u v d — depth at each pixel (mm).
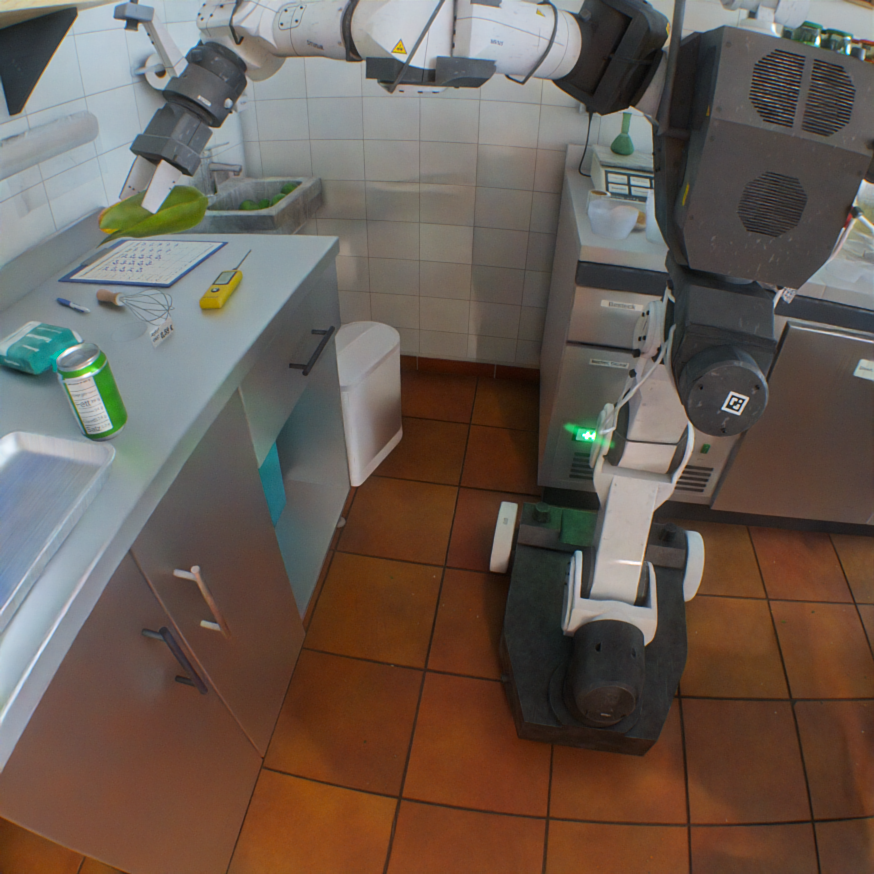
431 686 1320
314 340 1144
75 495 576
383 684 1323
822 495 1474
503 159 1770
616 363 1348
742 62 461
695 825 1023
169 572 674
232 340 836
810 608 1450
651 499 1147
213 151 1676
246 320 885
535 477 1895
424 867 985
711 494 1588
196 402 714
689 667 1337
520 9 504
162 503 648
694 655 1364
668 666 1173
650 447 1060
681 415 978
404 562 1619
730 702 1249
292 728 1223
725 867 938
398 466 1931
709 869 940
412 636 1431
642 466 1099
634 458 1085
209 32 559
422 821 1063
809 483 1455
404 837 1035
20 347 761
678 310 725
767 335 661
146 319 897
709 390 655
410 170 1846
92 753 510
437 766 1162
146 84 1262
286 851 998
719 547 1648
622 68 592
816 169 503
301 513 1581
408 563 1616
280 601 1101
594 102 640
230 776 885
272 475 1471
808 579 1532
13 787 386
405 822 1061
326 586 1548
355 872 972
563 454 1588
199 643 765
